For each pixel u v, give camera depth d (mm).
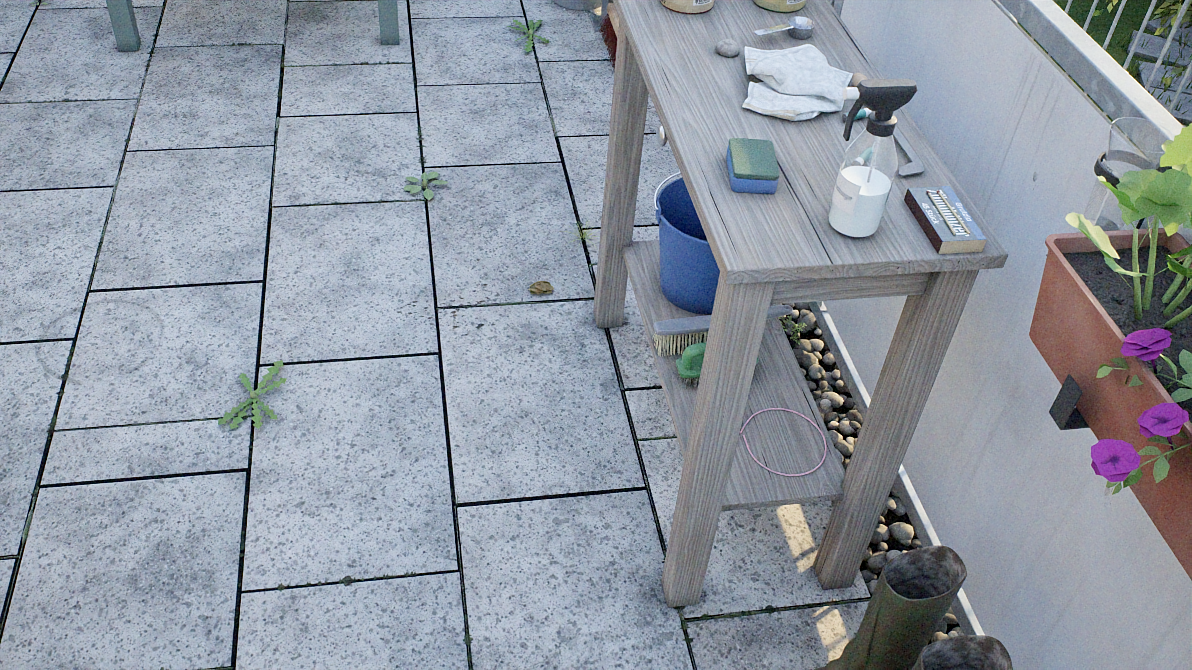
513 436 2245
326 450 2183
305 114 3099
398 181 2884
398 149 2996
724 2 1961
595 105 3240
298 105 3131
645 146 3092
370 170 2913
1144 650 1439
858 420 2347
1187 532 1086
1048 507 1643
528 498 2138
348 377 2338
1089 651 1562
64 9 3466
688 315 2197
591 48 3499
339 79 3253
